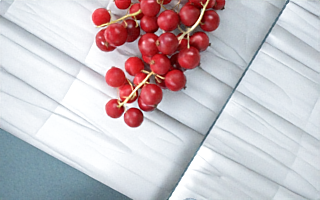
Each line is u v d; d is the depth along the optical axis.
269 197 0.262
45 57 0.243
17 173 0.256
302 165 0.259
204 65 0.247
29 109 0.247
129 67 0.236
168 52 0.221
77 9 0.239
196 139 0.254
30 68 0.243
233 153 0.256
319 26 0.247
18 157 0.254
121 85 0.235
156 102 0.223
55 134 0.250
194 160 0.256
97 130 0.251
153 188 0.257
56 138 0.250
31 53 0.242
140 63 0.237
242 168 0.258
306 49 0.248
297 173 0.260
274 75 0.250
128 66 0.237
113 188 0.256
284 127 0.255
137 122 0.230
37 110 0.247
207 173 0.257
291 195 0.262
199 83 0.249
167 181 0.257
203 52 0.246
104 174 0.255
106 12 0.233
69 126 0.249
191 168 0.257
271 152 0.257
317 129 0.256
